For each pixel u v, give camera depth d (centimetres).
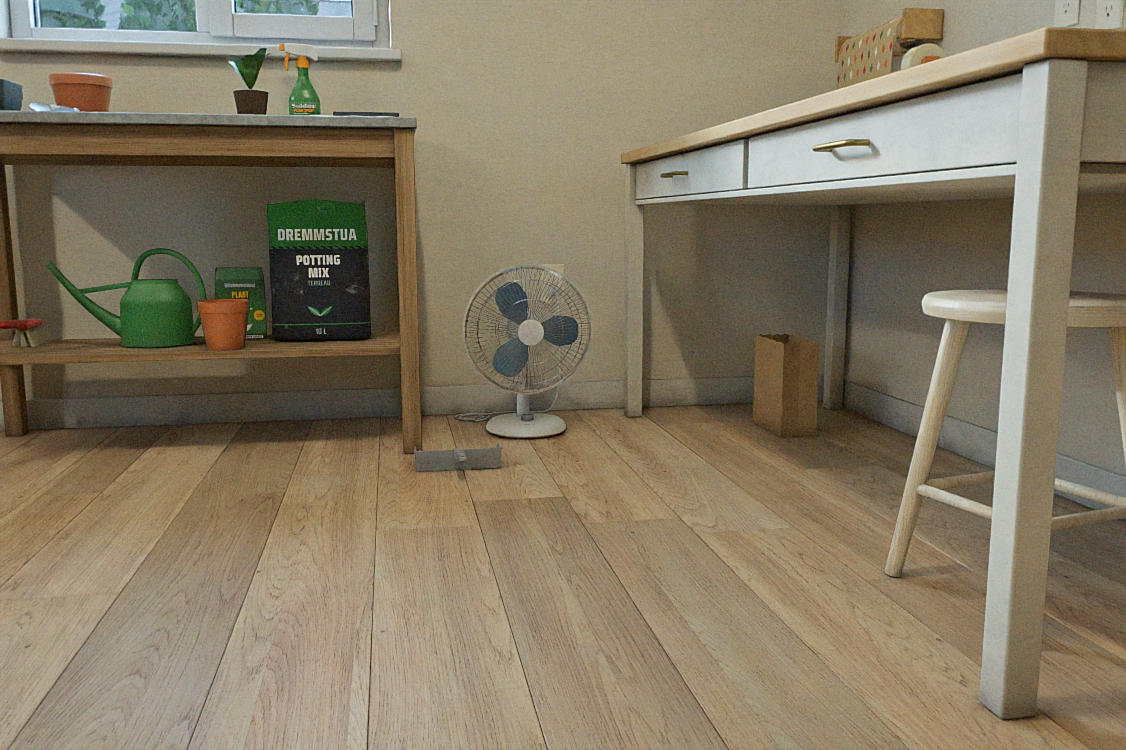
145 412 267.1
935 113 120.4
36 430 262.3
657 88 279.5
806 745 103.2
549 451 236.4
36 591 147.2
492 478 211.6
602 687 116.2
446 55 267.7
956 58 110.6
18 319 254.3
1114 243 181.1
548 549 165.4
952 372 143.8
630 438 250.5
